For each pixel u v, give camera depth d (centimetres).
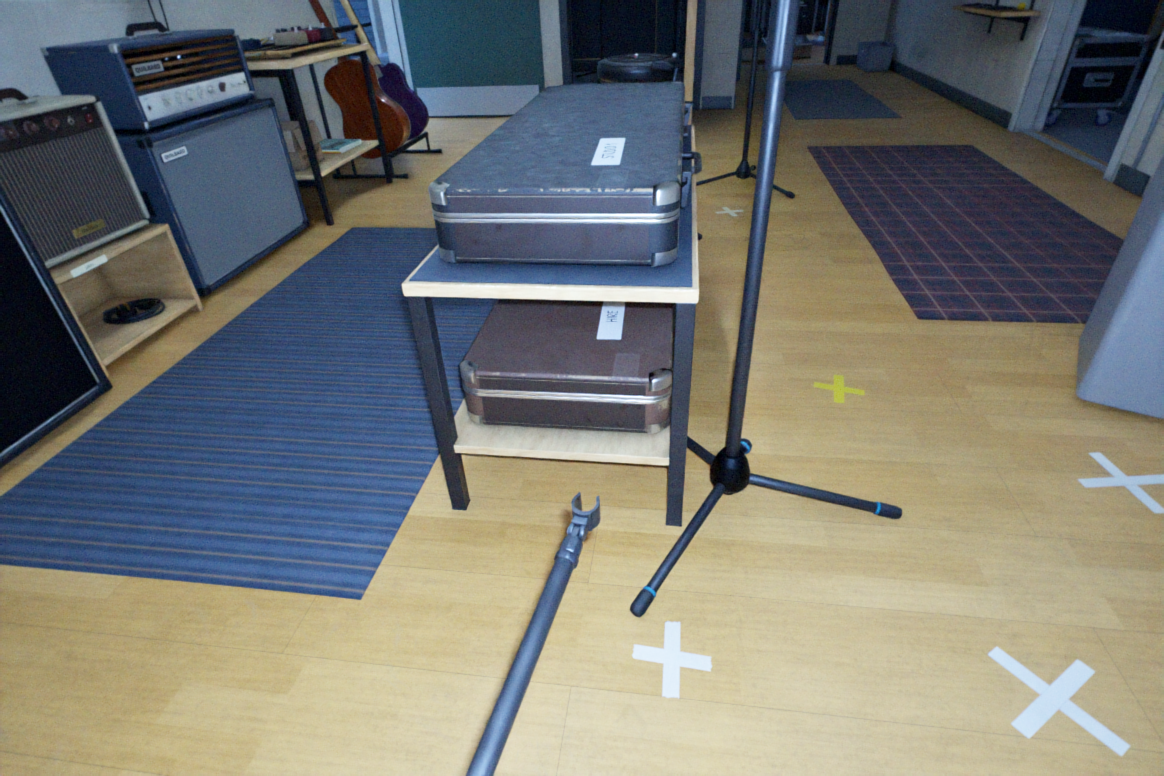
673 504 118.6
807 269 220.8
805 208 275.6
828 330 183.7
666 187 93.1
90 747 90.5
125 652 103.3
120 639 105.5
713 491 117.6
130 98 188.7
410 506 129.0
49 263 164.8
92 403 167.1
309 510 128.8
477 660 99.5
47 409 152.7
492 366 117.2
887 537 117.2
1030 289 199.3
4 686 99.1
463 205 98.1
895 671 95.1
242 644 103.7
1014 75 378.8
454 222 99.9
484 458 141.3
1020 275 208.2
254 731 91.5
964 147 349.4
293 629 105.7
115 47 181.2
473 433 121.4
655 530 121.0
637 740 88.1
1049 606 103.4
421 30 458.5
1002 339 175.4
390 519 125.7
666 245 97.8
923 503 124.1
